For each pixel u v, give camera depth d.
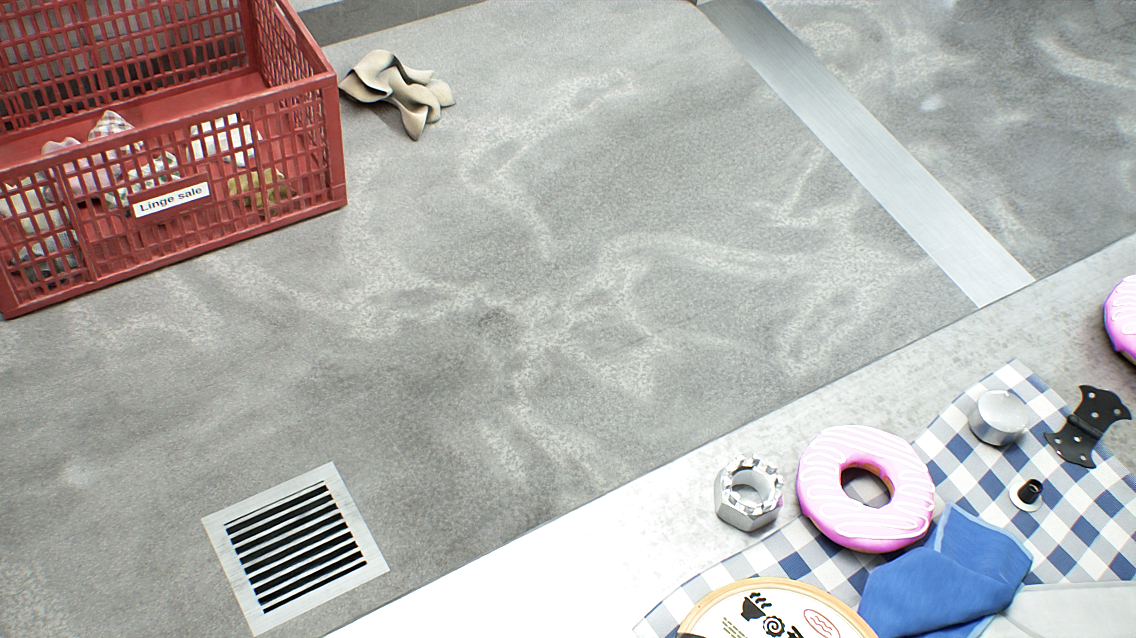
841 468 0.861
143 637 1.620
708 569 0.825
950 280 2.186
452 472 1.824
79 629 1.616
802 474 0.849
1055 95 2.539
